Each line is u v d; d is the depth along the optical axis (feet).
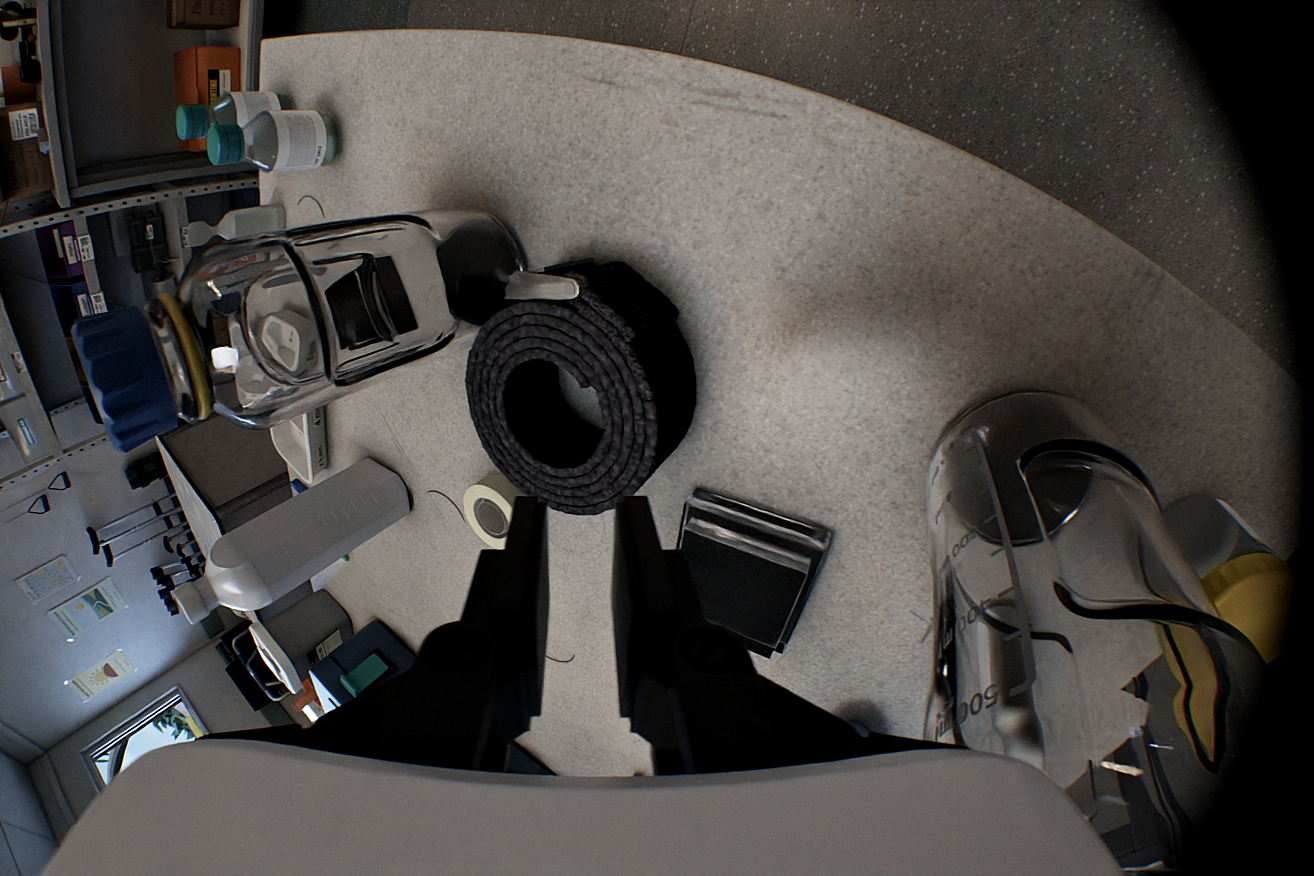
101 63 3.600
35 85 2.931
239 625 10.120
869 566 0.673
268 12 4.525
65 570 6.223
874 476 0.621
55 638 6.420
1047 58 1.308
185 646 9.469
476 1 3.084
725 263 0.643
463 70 0.748
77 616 6.706
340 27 3.989
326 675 1.833
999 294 0.429
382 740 0.192
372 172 0.996
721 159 0.580
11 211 3.572
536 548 0.294
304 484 2.021
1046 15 1.204
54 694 6.695
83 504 6.158
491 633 0.233
